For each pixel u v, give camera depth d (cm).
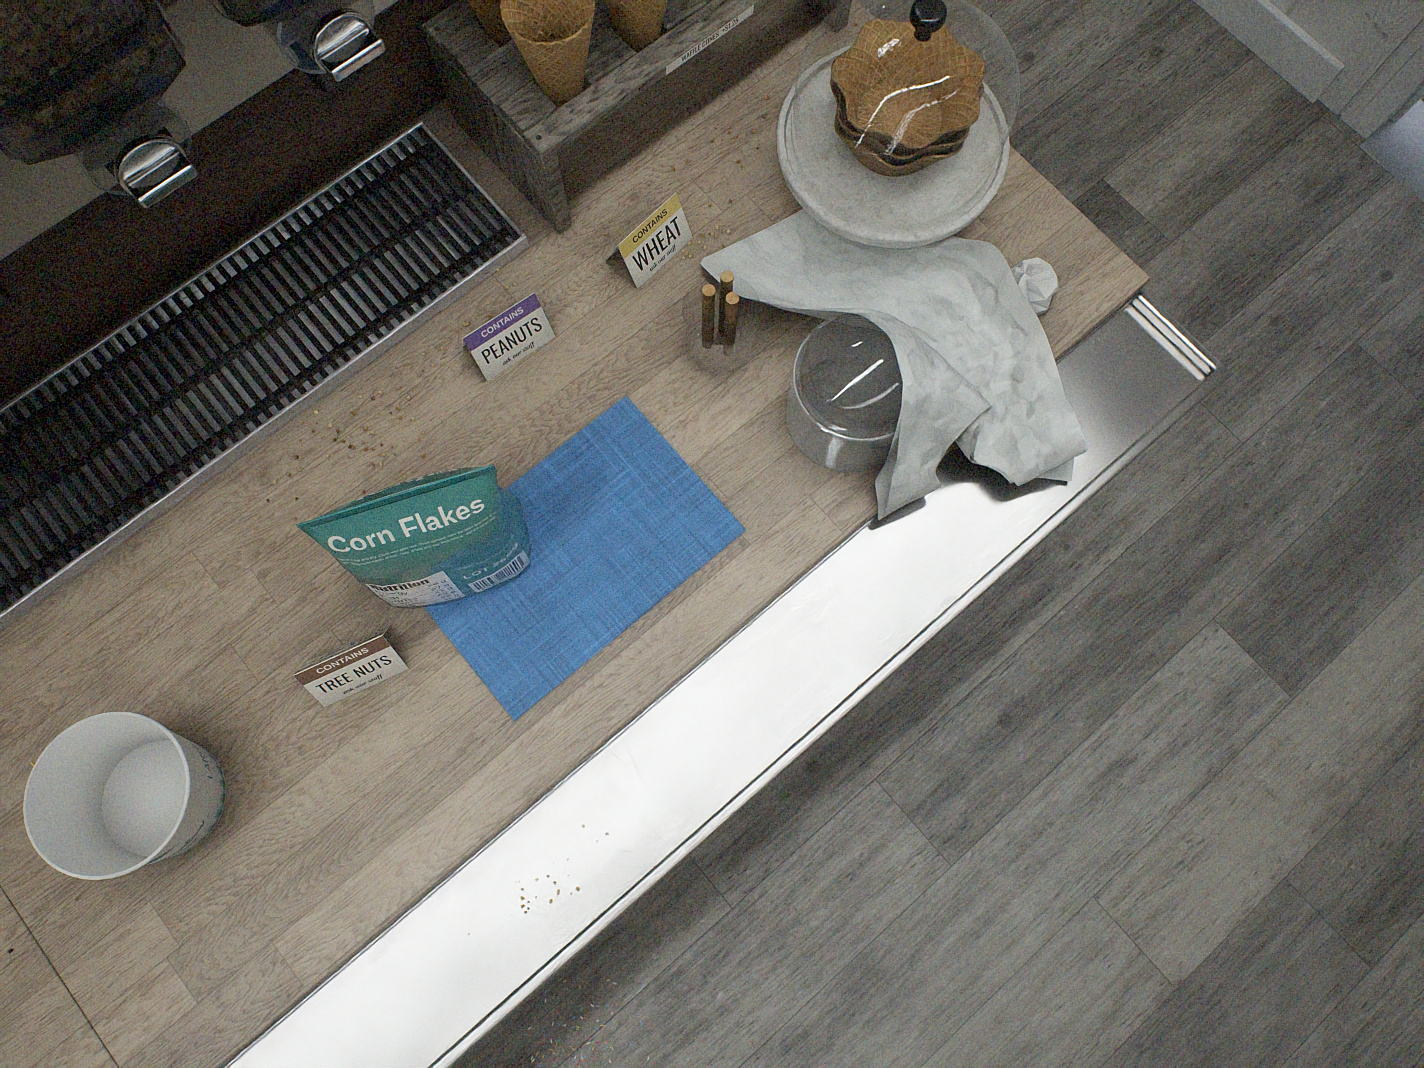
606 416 96.6
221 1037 82.7
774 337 99.1
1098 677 181.5
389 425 96.3
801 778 176.4
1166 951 170.0
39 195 82.4
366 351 96.3
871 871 172.7
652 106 105.7
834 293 98.9
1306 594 185.9
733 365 98.3
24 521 91.8
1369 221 205.8
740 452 96.1
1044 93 212.6
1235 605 185.2
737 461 95.8
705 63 107.1
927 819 174.9
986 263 97.6
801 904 171.2
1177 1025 167.1
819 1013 166.9
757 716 92.6
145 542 93.2
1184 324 199.5
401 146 102.1
